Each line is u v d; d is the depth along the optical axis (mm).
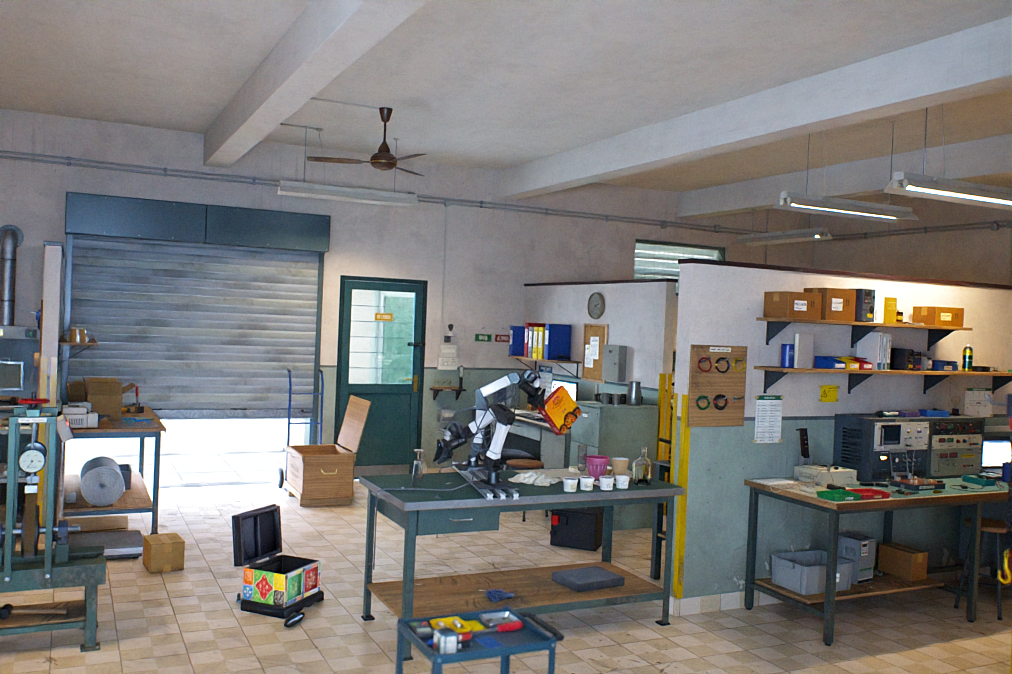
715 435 5411
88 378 7239
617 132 7601
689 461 5332
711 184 10122
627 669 4465
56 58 6040
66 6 4965
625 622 5170
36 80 6670
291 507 7812
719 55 5341
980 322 6426
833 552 4911
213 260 8412
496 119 7306
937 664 4717
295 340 8781
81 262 7928
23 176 7792
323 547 6530
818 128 5821
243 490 8453
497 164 9422
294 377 8789
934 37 4856
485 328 9777
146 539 5824
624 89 6204
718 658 4667
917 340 6148
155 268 8205
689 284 5312
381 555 6381
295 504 7940
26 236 7818
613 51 5352
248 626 4839
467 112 7102
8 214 7752
